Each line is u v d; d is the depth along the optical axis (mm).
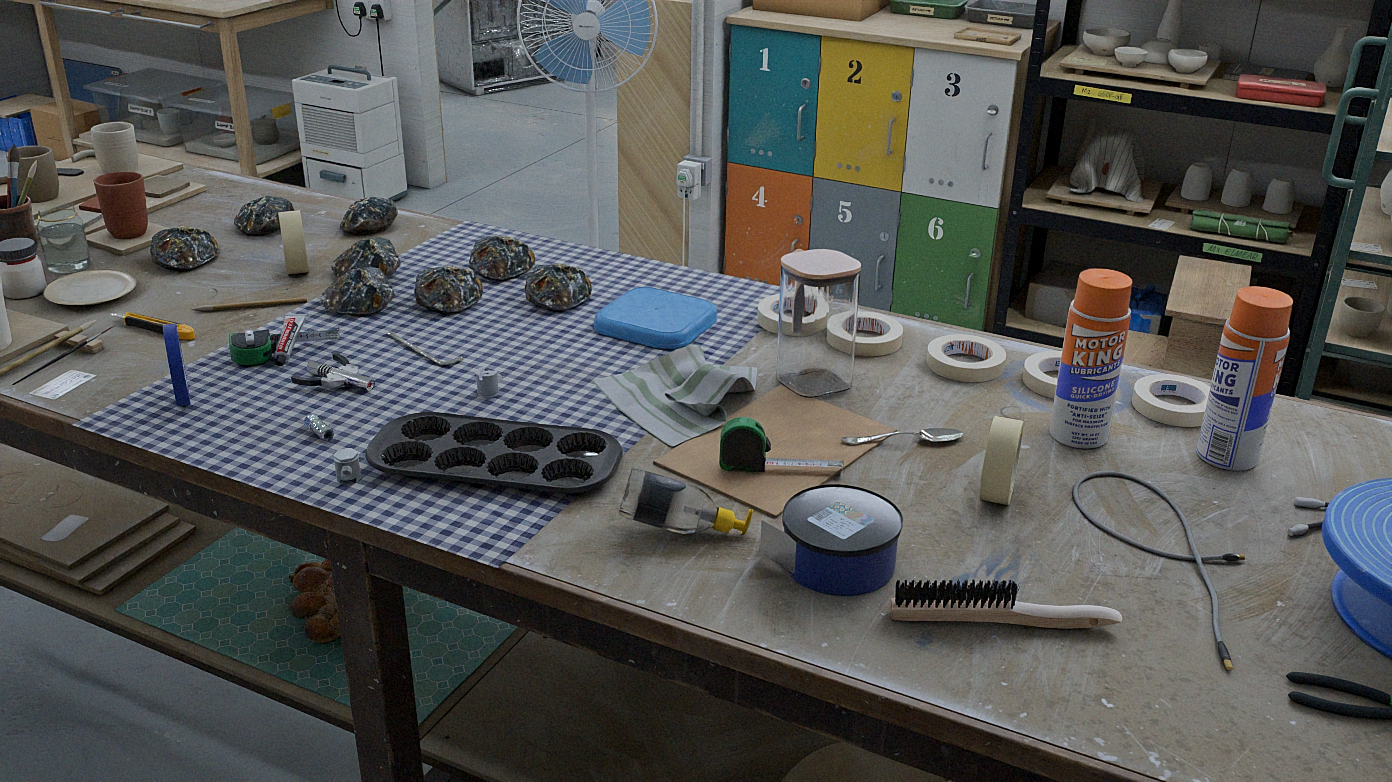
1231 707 1374
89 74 6113
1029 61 3665
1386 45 3179
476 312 2225
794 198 4178
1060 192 3884
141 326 2146
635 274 2383
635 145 4307
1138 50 3680
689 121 4176
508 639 2315
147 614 2358
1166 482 1772
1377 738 1336
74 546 2484
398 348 2097
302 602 2296
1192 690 1397
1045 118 4178
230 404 1923
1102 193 3882
